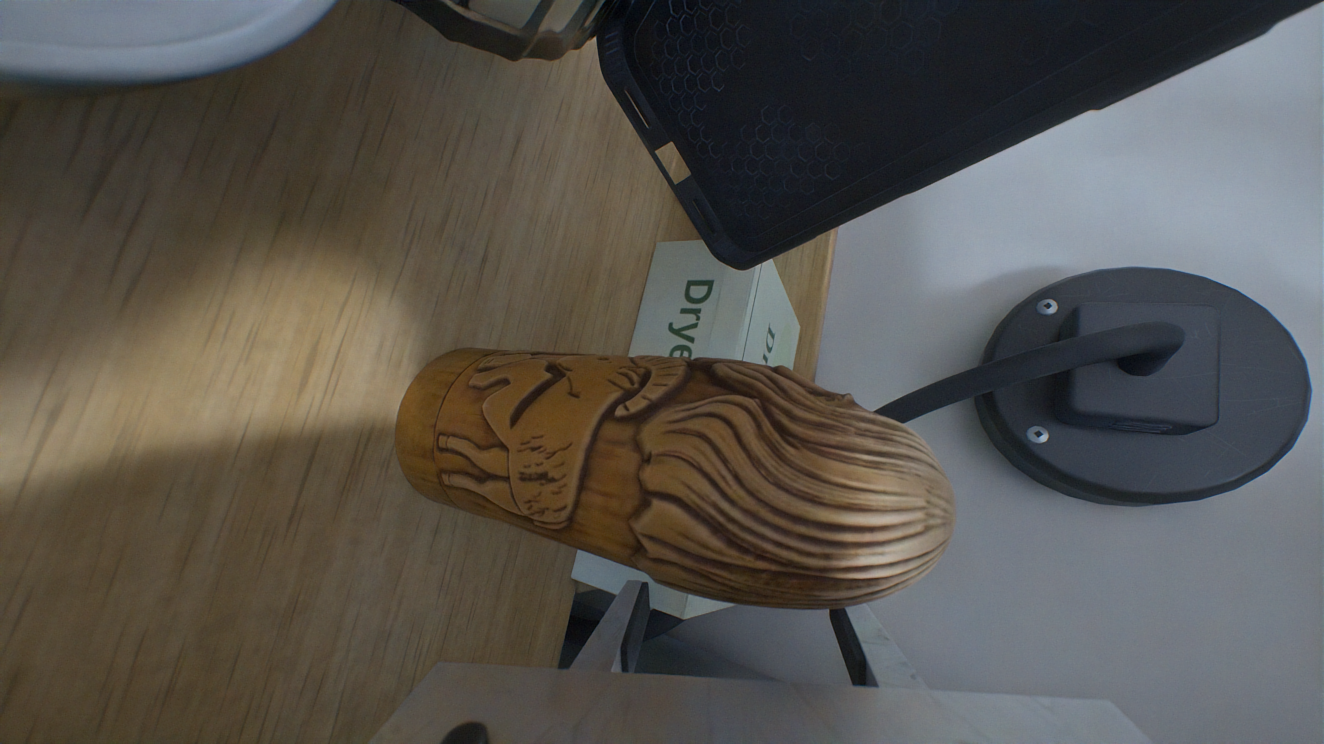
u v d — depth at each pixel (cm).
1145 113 27.9
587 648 12.0
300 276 11.3
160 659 9.9
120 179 8.7
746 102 12.9
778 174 13.5
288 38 5.9
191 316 9.7
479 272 15.8
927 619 26.7
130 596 9.4
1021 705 6.6
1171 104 27.5
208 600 10.4
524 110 16.8
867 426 9.1
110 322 8.8
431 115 13.8
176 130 9.3
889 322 31.4
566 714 6.8
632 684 7.3
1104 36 7.7
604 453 10.1
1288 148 24.8
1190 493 21.1
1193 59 6.7
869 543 8.4
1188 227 25.8
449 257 14.8
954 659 25.7
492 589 17.8
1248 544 22.0
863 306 32.4
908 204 32.8
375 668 14.0
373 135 12.4
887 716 6.5
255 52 5.6
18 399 8.0
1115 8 7.5
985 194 30.7
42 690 8.5
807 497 8.4
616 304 23.0
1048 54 8.3
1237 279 24.4
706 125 14.2
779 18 11.0
